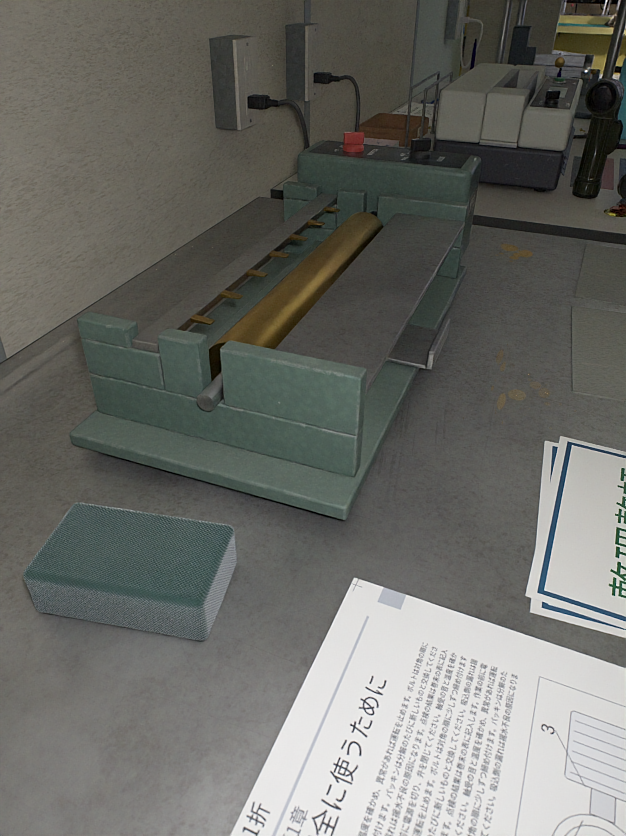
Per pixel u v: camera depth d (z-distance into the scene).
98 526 0.430
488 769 0.332
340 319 0.552
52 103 0.675
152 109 0.834
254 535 0.479
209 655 0.396
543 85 1.351
